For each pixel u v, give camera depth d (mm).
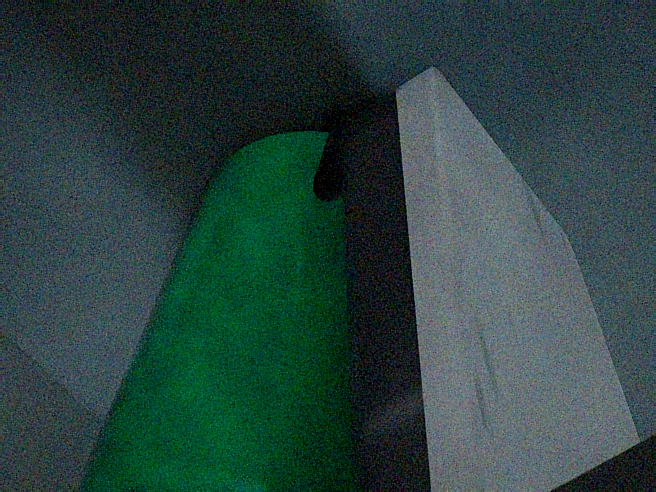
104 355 168
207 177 154
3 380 138
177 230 158
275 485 118
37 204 159
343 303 132
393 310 108
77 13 147
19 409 138
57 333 167
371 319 109
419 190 117
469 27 141
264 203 139
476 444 93
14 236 162
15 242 162
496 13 140
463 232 113
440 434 96
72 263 162
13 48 150
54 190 158
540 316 119
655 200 146
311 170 142
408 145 122
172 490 117
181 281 136
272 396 123
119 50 148
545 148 146
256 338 127
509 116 145
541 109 144
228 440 120
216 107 150
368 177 123
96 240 160
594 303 153
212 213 142
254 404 122
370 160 124
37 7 147
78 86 151
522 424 102
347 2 142
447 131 123
